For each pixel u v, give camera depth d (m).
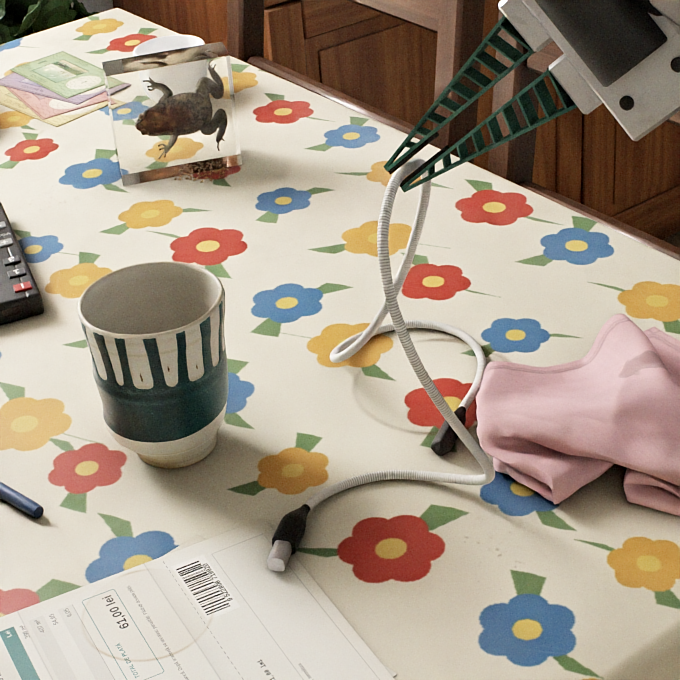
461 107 0.601
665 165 2.293
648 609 0.650
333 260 0.958
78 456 0.785
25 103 1.248
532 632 0.643
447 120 0.607
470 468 0.753
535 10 0.545
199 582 0.686
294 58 1.716
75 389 0.843
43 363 0.871
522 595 0.665
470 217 0.999
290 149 1.120
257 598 0.673
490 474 0.681
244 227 1.009
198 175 1.090
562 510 0.717
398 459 0.764
